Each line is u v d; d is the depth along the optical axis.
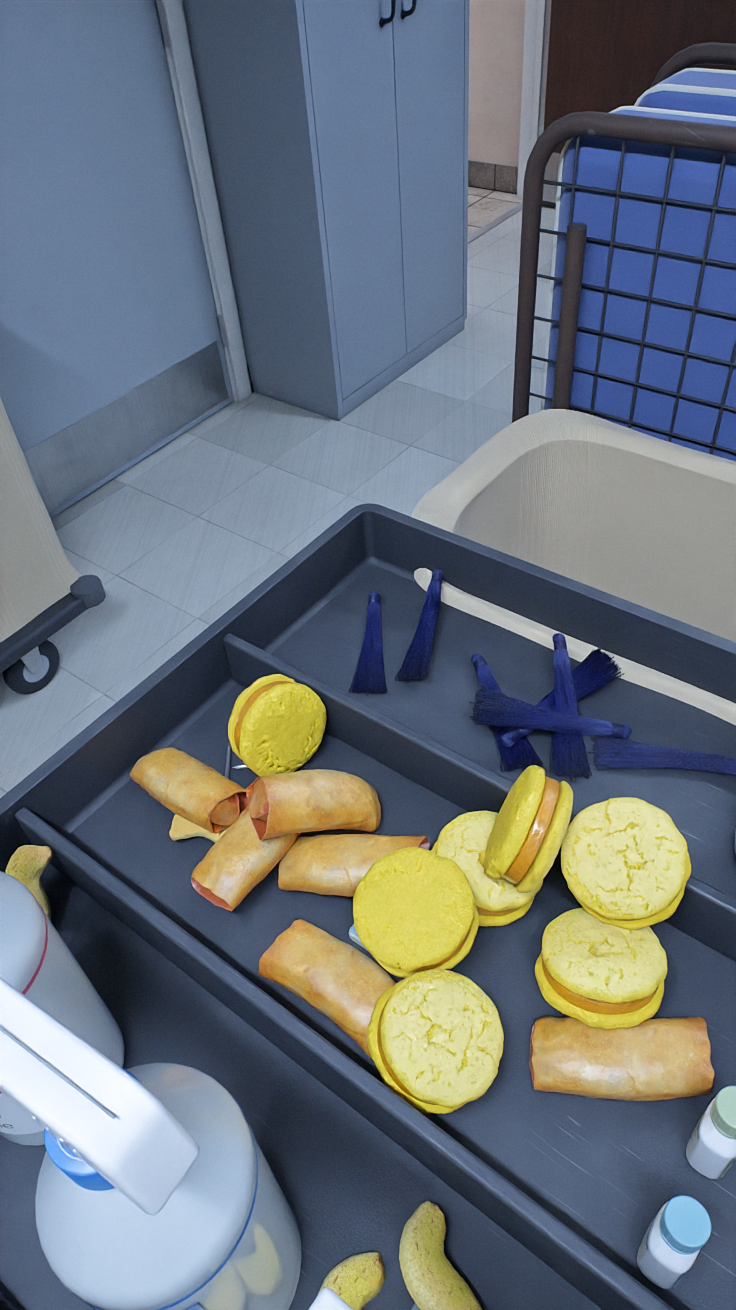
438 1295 0.430
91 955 0.592
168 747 0.715
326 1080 0.507
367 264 2.608
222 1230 0.327
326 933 0.571
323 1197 0.481
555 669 0.704
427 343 3.026
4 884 0.430
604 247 0.955
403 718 0.718
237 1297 0.365
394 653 0.772
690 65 1.057
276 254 2.541
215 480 2.624
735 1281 0.441
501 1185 0.433
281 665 0.698
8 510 1.776
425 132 2.583
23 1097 0.267
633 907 0.512
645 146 0.880
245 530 2.437
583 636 0.749
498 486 0.958
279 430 2.798
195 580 2.300
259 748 0.646
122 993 0.571
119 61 2.160
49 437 2.421
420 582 0.831
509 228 3.846
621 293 0.969
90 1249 0.313
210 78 2.313
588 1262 0.408
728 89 0.966
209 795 0.630
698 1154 0.462
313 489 2.553
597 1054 0.499
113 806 0.678
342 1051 0.535
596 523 1.044
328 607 0.821
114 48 2.137
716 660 0.675
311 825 0.599
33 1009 0.285
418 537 0.804
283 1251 0.408
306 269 2.505
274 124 2.276
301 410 2.877
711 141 0.818
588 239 0.955
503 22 3.722
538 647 0.763
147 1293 0.315
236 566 2.328
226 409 2.918
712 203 0.862
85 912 0.615
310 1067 0.513
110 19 2.101
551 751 0.683
